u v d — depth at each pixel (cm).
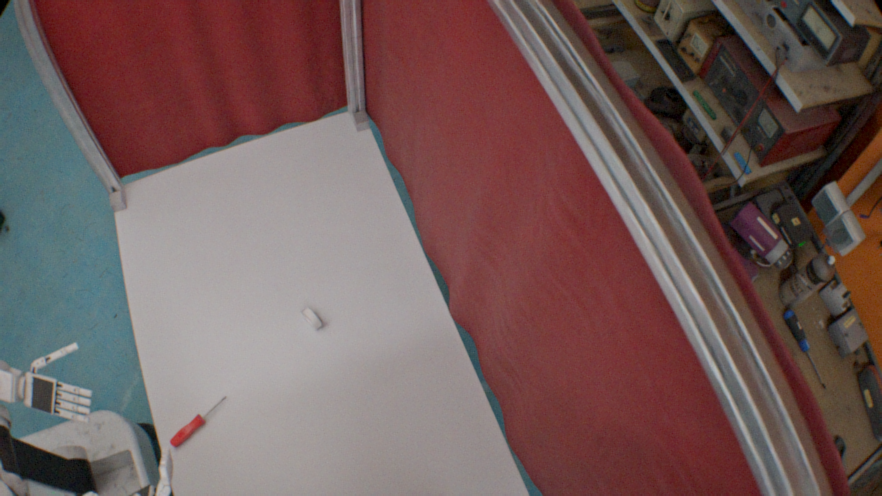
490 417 138.2
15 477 103.5
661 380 64.7
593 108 52.0
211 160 162.7
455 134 105.3
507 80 78.3
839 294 133.2
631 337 68.6
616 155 50.0
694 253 47.5
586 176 66.2
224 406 134.7
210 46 134.1
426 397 139.3
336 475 130.2
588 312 79.9
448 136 108.4
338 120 170.9
